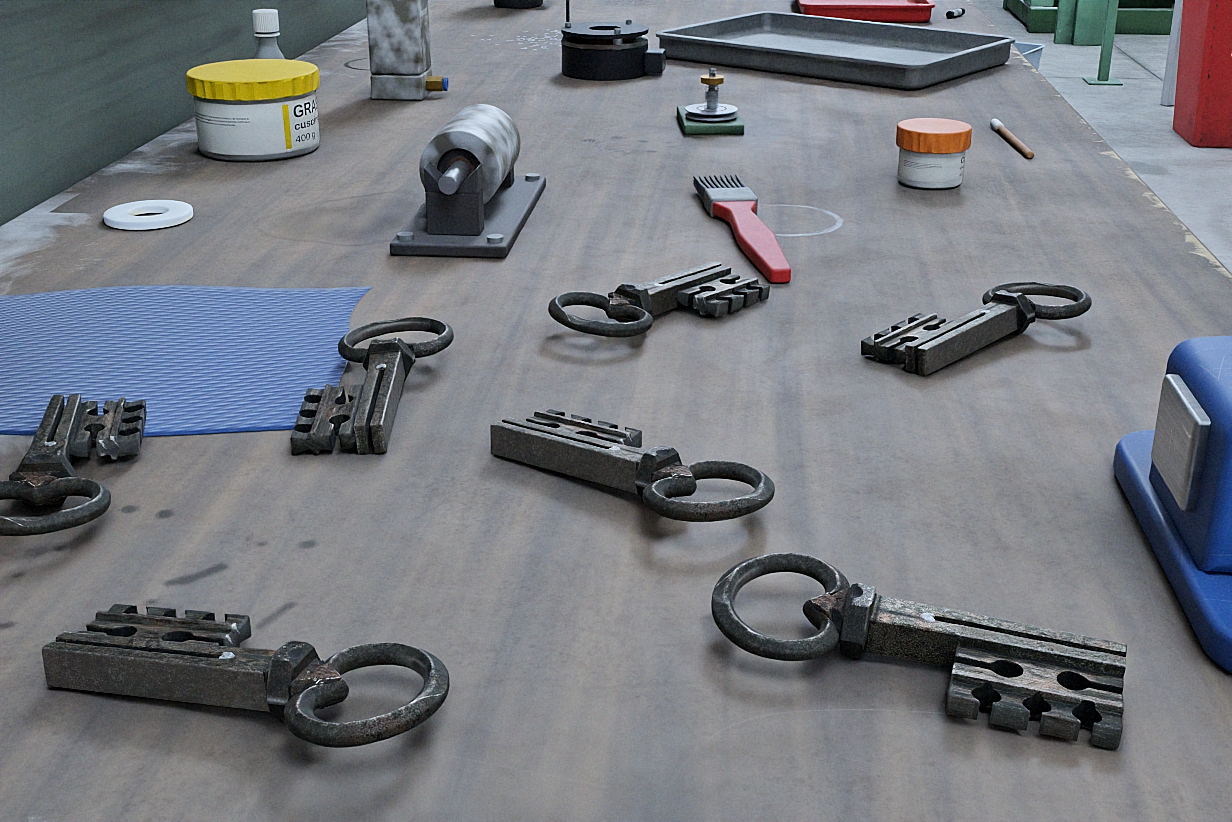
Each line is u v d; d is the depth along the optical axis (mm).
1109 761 414
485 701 442
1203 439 482
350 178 1037
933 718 433
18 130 952
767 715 435
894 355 692
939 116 1227
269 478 585
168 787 404
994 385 675
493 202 945
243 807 396
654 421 637
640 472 553
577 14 1789
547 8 1838
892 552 527
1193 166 4838
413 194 996
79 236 904
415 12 1264
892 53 1493
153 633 457
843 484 579
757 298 778
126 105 1114
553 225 924
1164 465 513
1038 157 1090
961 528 544
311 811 395
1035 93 1319
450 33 1652
